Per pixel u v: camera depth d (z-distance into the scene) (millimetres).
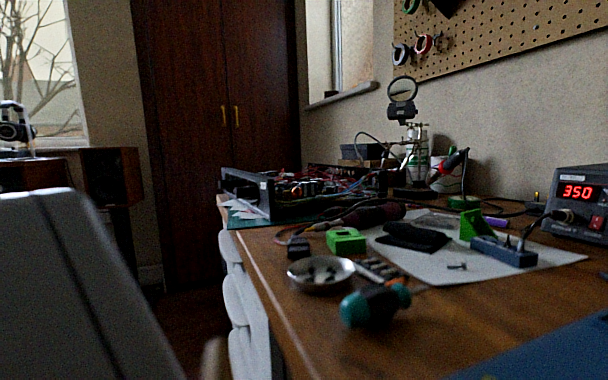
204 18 1709
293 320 241
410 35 933
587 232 376
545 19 585
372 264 339
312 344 211
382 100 1136
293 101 1979
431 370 183
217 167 1851
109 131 1782
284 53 1912
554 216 384
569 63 575
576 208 390
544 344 199
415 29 911
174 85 1698
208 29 1725
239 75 1825
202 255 1890
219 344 138
